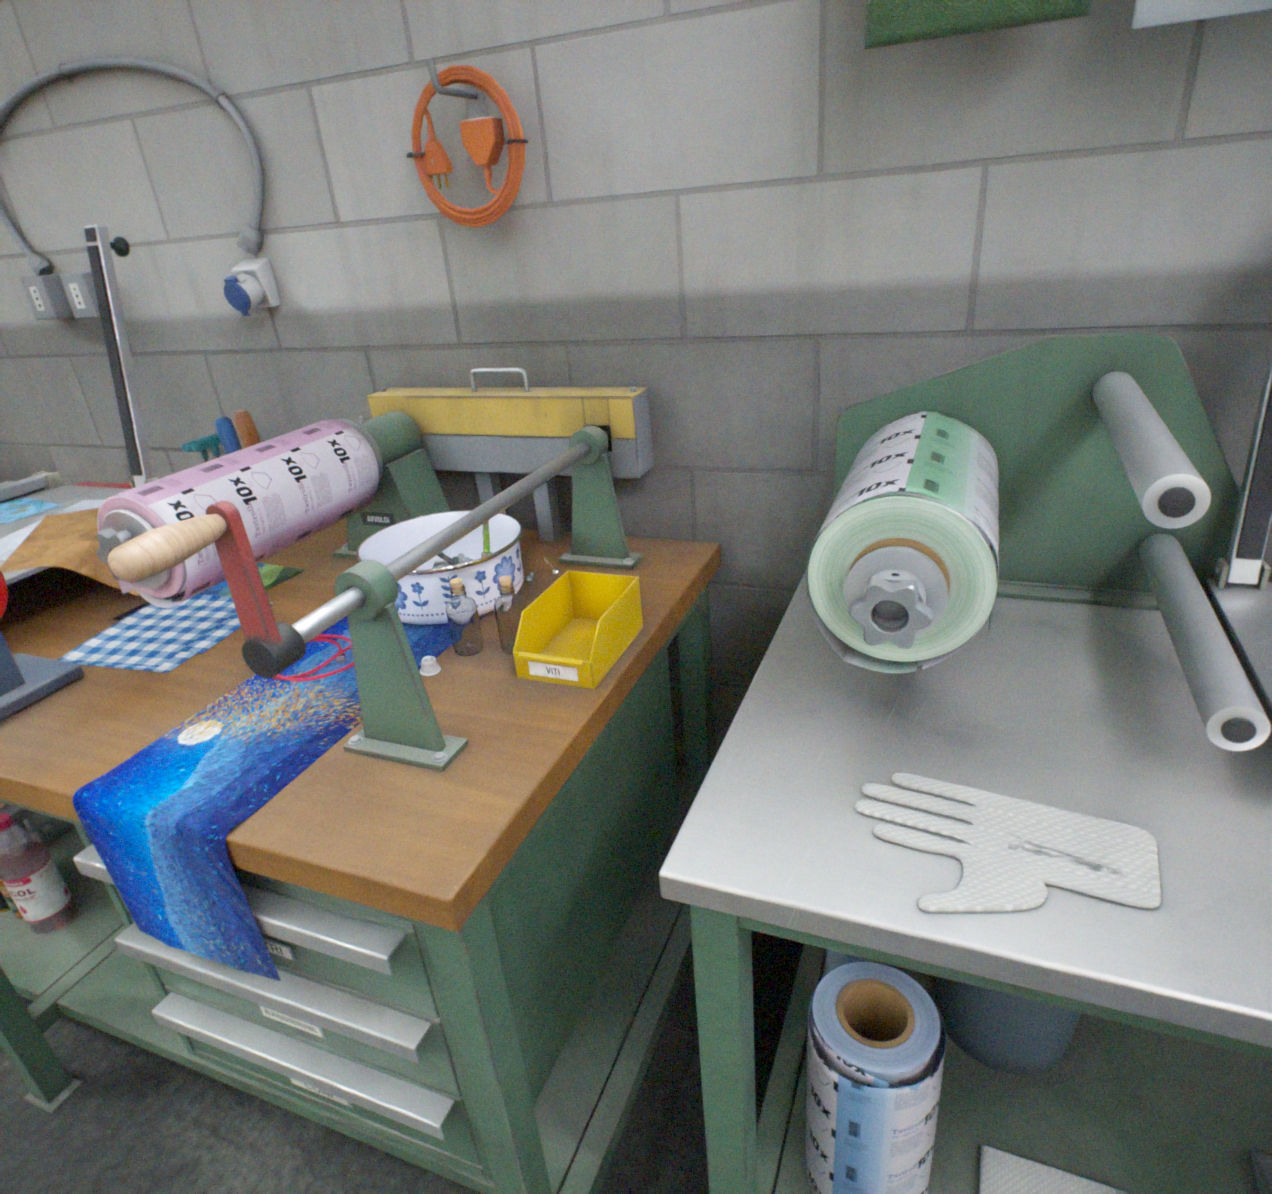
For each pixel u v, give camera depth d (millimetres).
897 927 607
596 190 1161
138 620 1215
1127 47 883
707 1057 798
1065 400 967
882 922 611
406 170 1255
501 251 1255
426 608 1101
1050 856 654
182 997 1037
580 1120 1188
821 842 692
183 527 585
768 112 1038
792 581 1317
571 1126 1181
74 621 1245
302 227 1369
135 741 923
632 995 1370
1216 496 952
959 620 746
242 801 806
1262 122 869
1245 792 705
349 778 827
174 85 1341
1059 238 981
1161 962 562
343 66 1220
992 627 1000
